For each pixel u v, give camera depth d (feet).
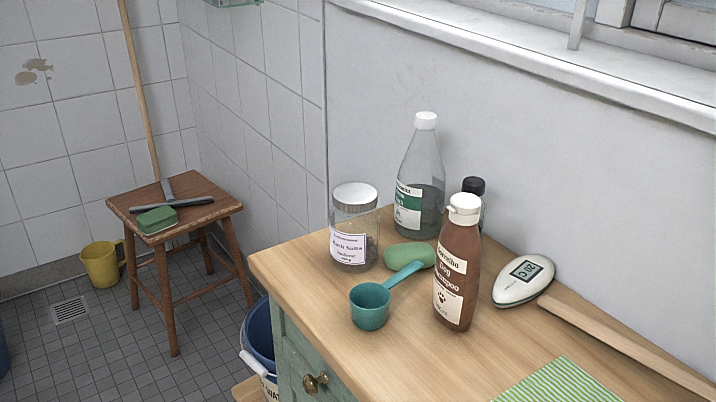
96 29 6.118
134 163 7.012
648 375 2.264
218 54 5.814
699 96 2.075
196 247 7.780
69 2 5.864
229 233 6.045
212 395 5.634
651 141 2.219
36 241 6.742
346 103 4.045
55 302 6.794
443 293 2.401
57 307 6.714
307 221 5.163
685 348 2.358
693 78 2.249
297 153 4.917
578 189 2.577
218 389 5.699
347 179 4.359
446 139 3.245
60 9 5.845
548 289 2.716
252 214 6.387
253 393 4.692
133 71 6.312
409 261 2.781
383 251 2.969
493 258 2.924
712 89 2.141
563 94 2.495
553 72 2.407
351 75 3.883
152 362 5.997
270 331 4.613
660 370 2.190
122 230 7.311
